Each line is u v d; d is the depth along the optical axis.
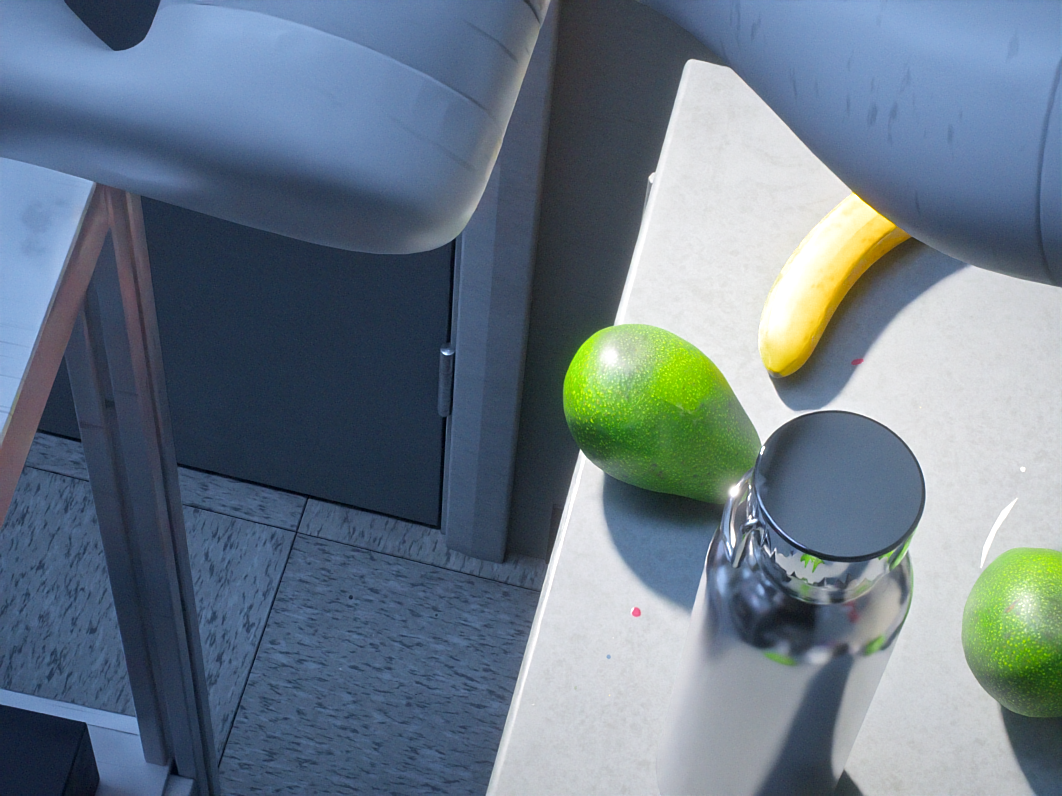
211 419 2.019
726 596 0.853
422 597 2.056
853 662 0.852
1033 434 1.114
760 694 0.876
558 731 1.027
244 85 0.583
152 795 1.795
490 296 1.739
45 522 2.071
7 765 1.694
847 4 0.534
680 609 1.059
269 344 1.897
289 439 2.016
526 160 1.596
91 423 1.389
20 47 0.633
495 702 2.011
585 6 1.478
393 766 1.978
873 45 0.529
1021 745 1.036
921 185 0.529
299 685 2.009
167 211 1.776
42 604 2.032
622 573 1.066
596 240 1.676
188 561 1.597
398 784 1.970
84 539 2.065
